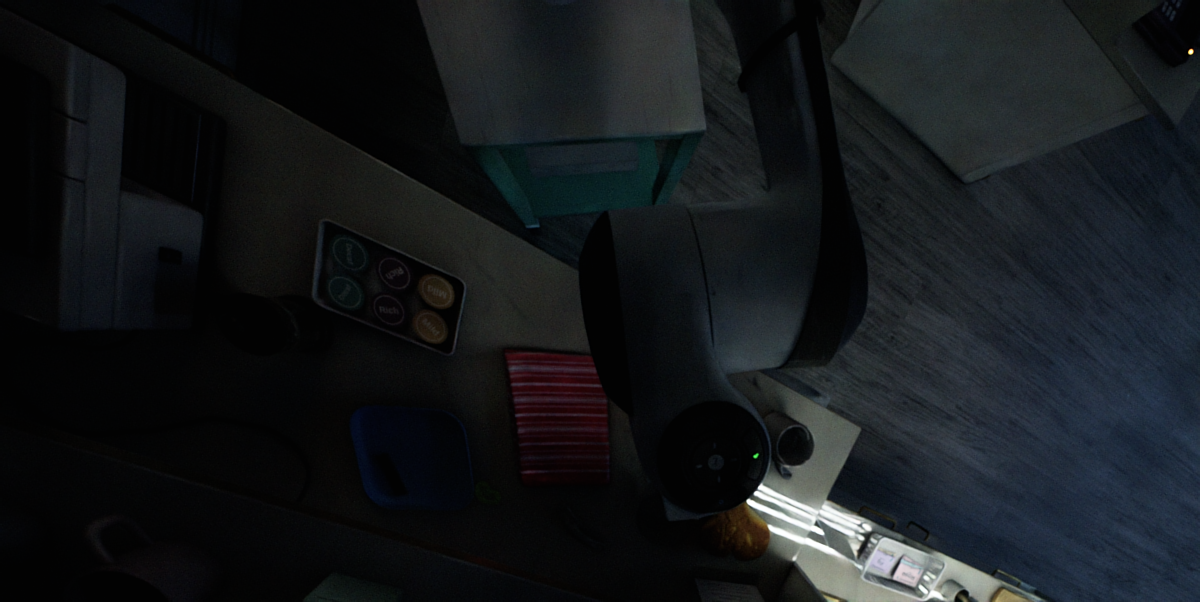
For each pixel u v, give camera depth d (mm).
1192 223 2126
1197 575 3102
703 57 1491
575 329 931
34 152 513
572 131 832
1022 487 2463
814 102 292
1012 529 2556
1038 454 2407
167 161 695
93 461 497
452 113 786
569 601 690
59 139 526
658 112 851
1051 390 2280
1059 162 1882
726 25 1475
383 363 875
